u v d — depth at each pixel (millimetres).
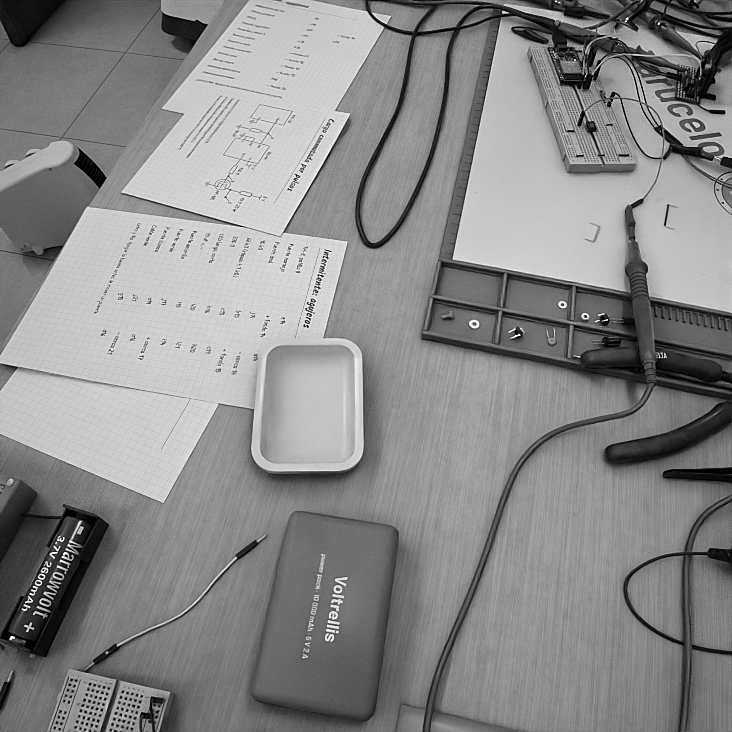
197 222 475
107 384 403
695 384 399
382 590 320
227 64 581
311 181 498
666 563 348
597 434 389
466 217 472
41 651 313
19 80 1776
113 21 1933
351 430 382
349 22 618
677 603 336
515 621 332
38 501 363
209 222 477
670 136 521
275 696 294
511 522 360
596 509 364
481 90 559
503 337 422
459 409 397
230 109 545
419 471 375
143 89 1749
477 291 441
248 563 346
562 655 323
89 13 1959
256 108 546
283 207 483
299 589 319
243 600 336
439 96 559
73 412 393
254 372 408
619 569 346
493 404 399
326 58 586
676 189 491
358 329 427
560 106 528
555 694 313
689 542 350
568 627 330
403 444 384
